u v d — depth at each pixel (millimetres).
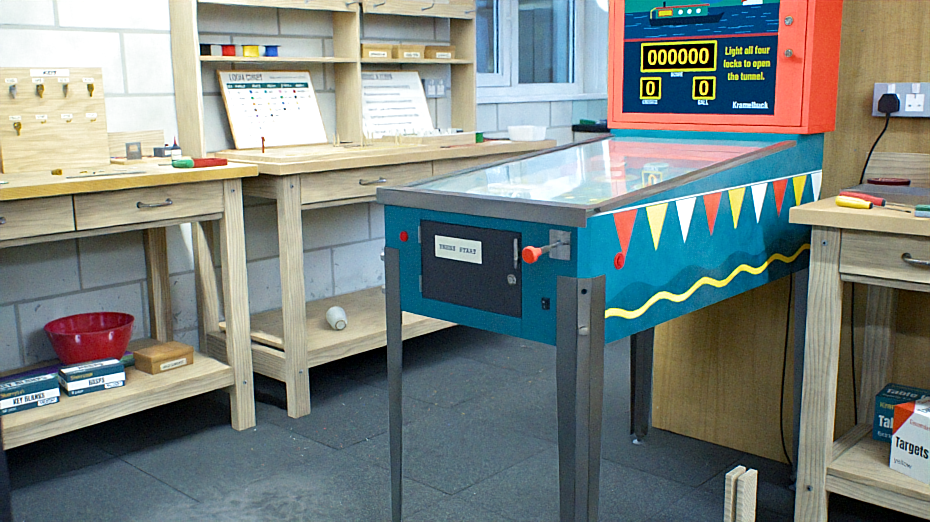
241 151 3352
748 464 2801
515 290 1805
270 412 3293
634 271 1809
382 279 4293
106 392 2836
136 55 3276
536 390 3493
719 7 2409
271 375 3301
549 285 1745
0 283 3023
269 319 3690
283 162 3054
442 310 1953
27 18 2986
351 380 3636
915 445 2147
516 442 2993
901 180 2342
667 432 3062
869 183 2367
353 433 3087
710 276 2048
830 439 2232
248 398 3131
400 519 2151
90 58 3155
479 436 3047
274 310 3836
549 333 1763
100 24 3165
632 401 2955
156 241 3366
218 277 3636
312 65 3850
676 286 1940
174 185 2830
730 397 2886
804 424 2245
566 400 1755
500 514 2498
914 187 2263
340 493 2637
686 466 2792
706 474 2733
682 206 1918
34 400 2702
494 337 4222
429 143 3696
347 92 3872
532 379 3622
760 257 2229
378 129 3979
